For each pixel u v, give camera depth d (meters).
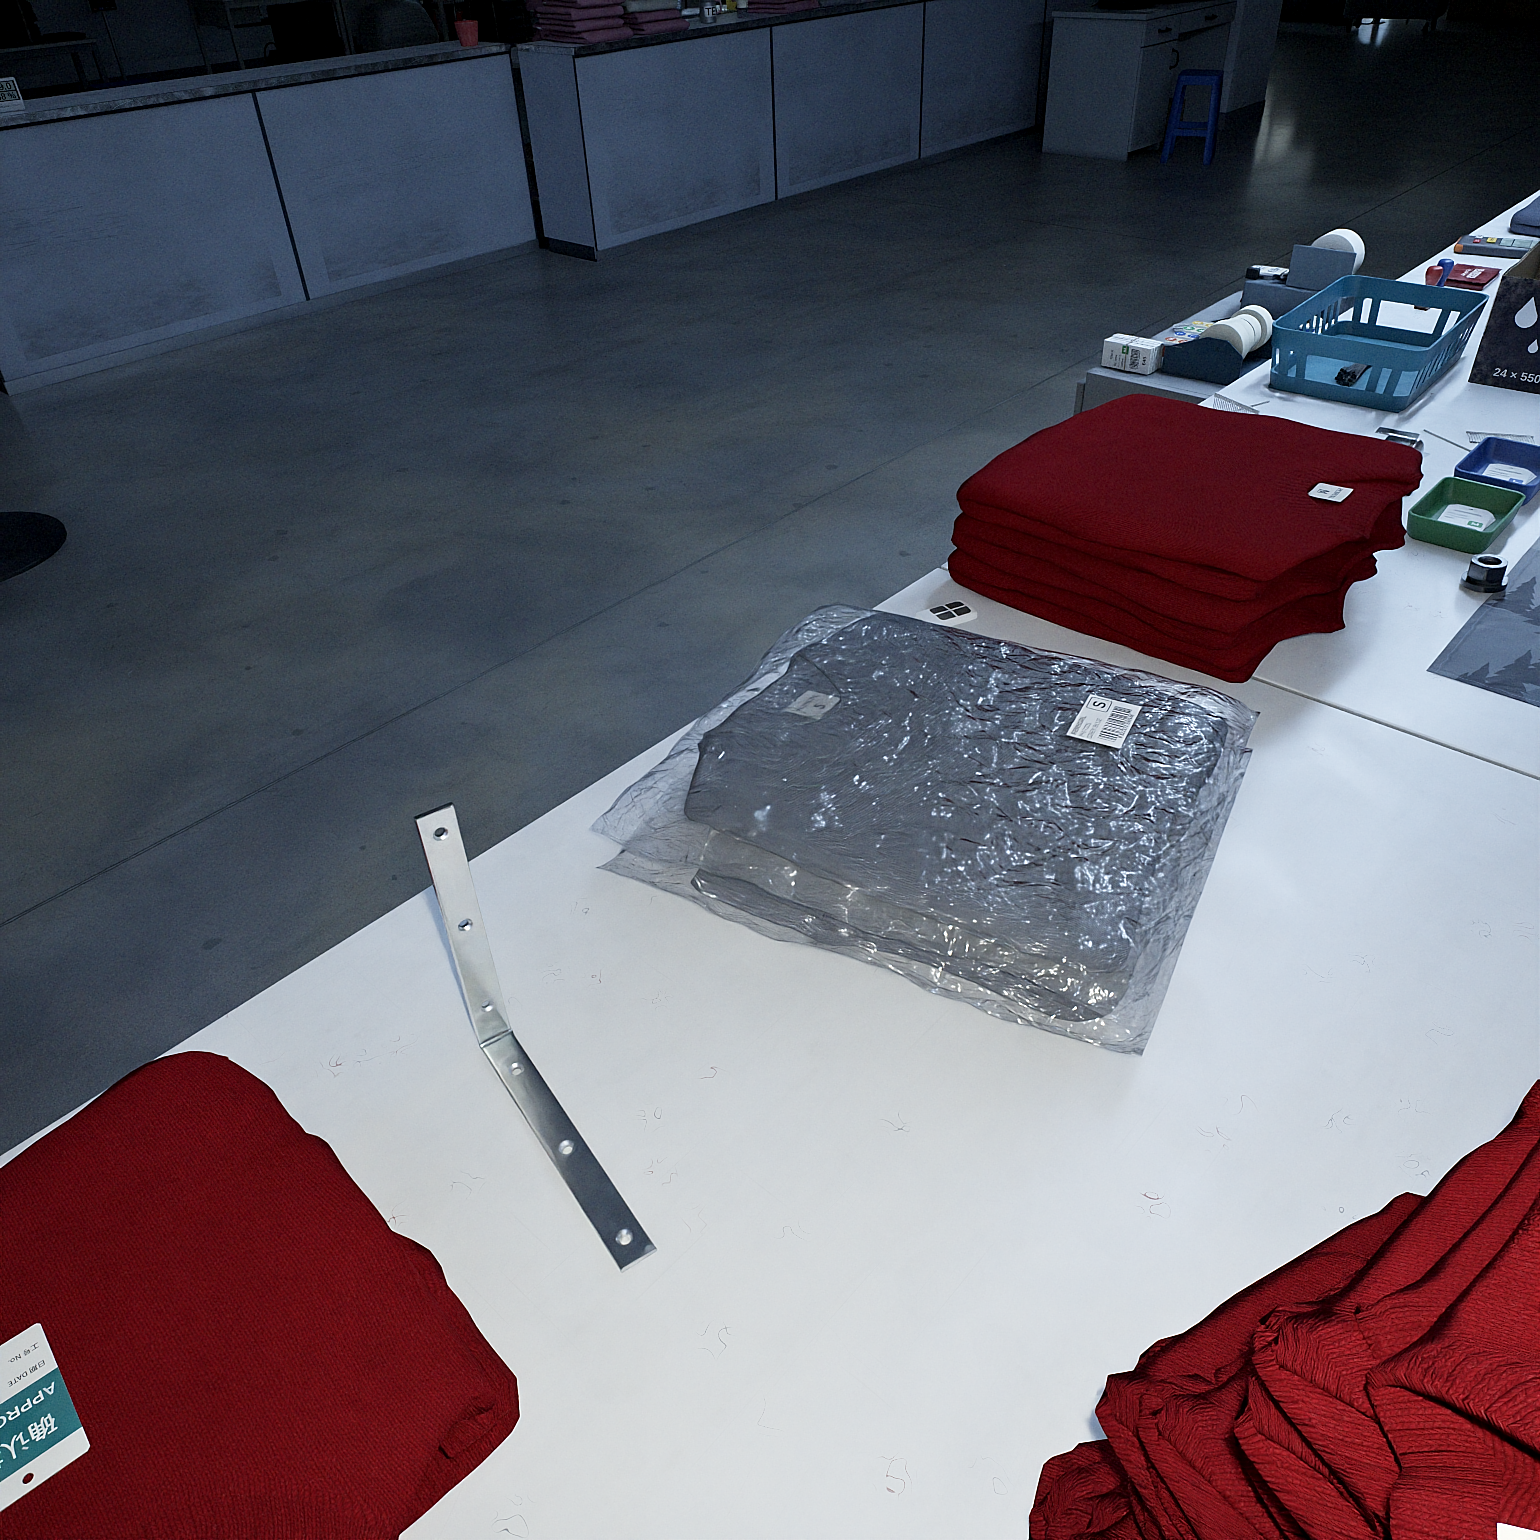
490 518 3.507
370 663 2.876
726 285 5.389
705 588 3.114
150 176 4.622
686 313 5.069
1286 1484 0.351
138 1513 0.512
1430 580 1.195
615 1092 0.729
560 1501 0.547
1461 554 1.236
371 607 3.100
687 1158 0.690
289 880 2.256
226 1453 0.530
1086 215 6.179
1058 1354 0.592
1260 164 7.010
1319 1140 0.684
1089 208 6.299
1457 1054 0.728
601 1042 0.761
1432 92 8.772
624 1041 0.761
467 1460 0.558
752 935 0.833
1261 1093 0.711
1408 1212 0.545
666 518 3.462
